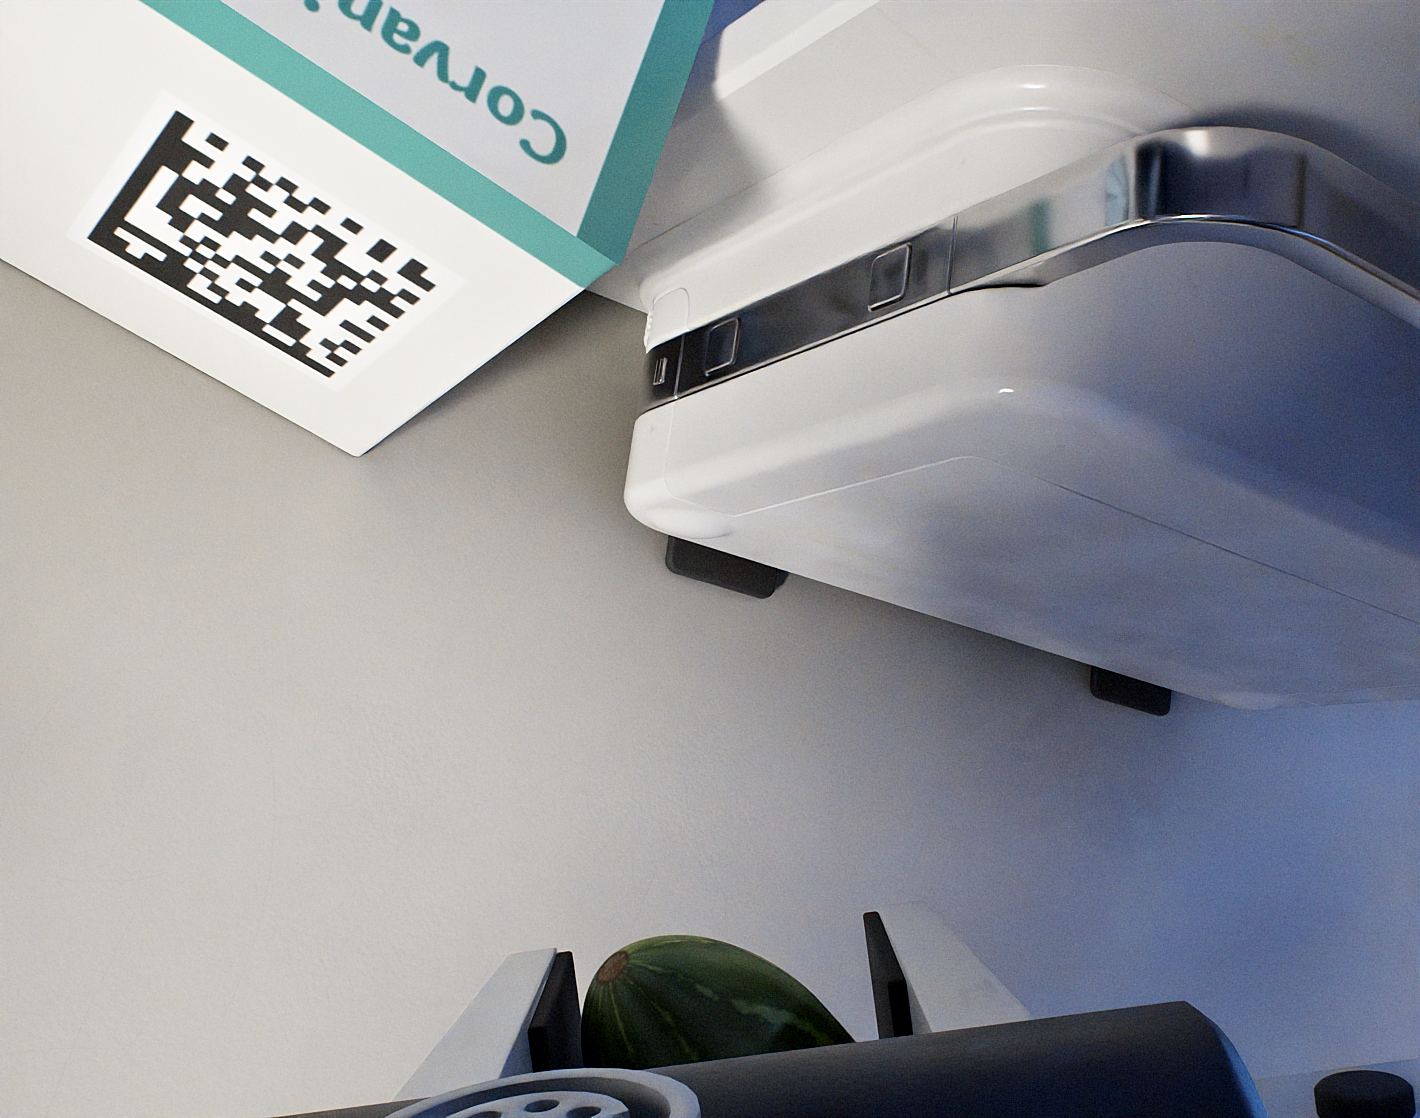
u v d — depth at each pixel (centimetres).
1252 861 40.0
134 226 24.5
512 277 23.2
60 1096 23.8
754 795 32.0
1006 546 29.0
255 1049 25.5
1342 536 25.9
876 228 25.3
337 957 26.6
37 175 24.0
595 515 31.6
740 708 32.4
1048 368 22.4
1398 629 30.7
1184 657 35.2
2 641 24.9
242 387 27.8
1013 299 22.7
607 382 32.5
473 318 24.3
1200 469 23.9
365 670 28.1
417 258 23.4
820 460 25.8
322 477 28.5
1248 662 34.8
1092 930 36.3
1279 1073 38.6
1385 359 26.3
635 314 33.3
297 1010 26.0
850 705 34.0
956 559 30.2
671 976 18.7
